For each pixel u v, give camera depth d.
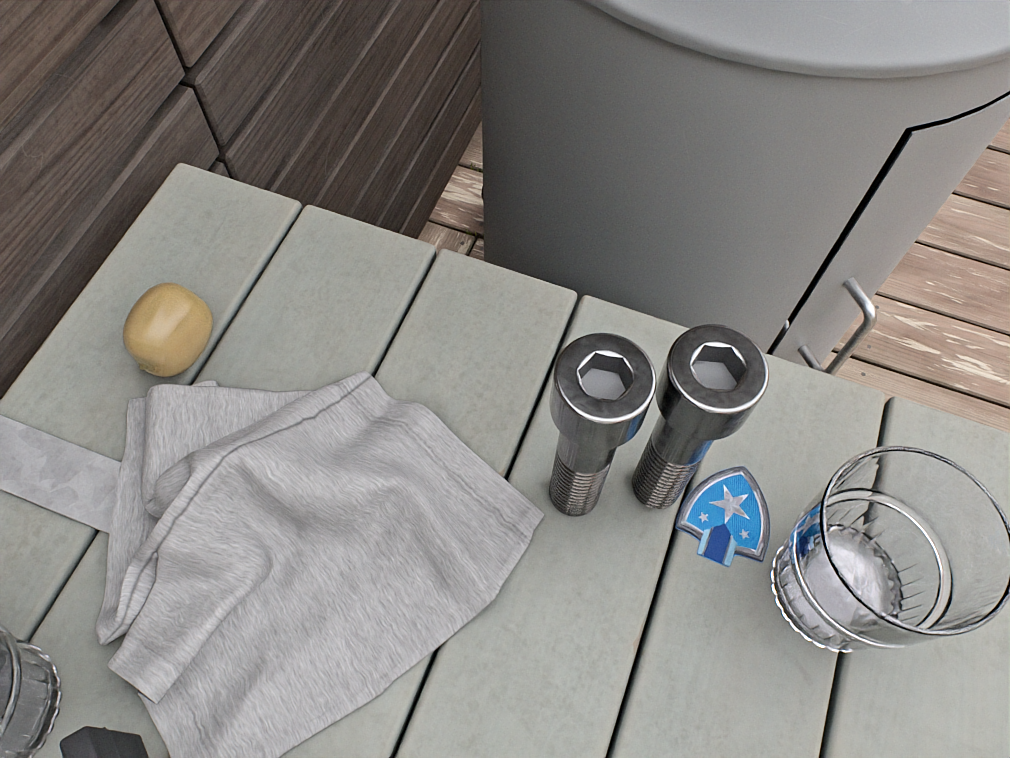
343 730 0.378
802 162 0.511
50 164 0.480
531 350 0.473
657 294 0.665
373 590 0.405
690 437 0.329
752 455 0.446
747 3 0.447
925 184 0.561
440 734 0.378
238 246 0.502
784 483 0.439
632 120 0.522
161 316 0.424
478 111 1.258
